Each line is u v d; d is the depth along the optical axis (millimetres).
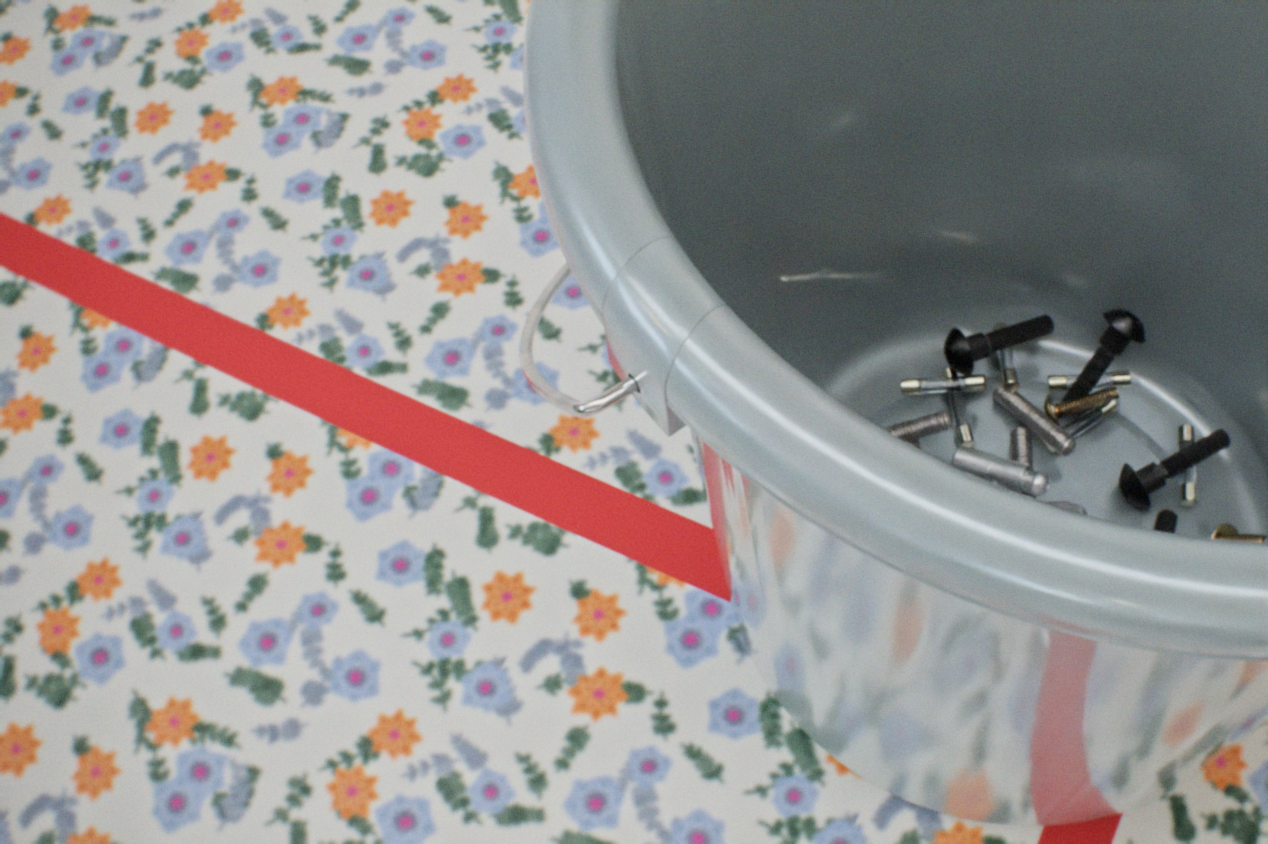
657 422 288
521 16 687
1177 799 502
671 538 550
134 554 539
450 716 512
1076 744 383
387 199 629
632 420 575
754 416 263
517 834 491
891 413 575
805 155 481
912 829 496
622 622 532
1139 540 251
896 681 381
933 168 523
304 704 512
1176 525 552
